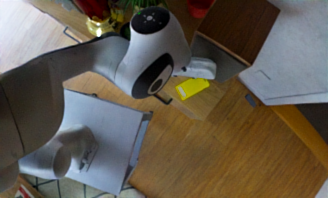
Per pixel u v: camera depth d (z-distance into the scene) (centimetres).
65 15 66.8
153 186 143.9
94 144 79.0
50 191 144.4
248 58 43.2
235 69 49.7
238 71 49.7
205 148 139.3
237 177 142.8
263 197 145.8
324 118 135.0
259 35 42.1
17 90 15.7
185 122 136.3
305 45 54.7
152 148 139.3
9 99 15.0
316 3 34.7
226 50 43.4
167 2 66.6
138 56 30.9
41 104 17.9
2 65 127.3
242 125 136.5
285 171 142.3
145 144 138.8
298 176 143.1
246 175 142.6
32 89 17.0
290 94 95.3
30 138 18.0
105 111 77.8
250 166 141.5
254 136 137.8
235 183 143.6
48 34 124.4
